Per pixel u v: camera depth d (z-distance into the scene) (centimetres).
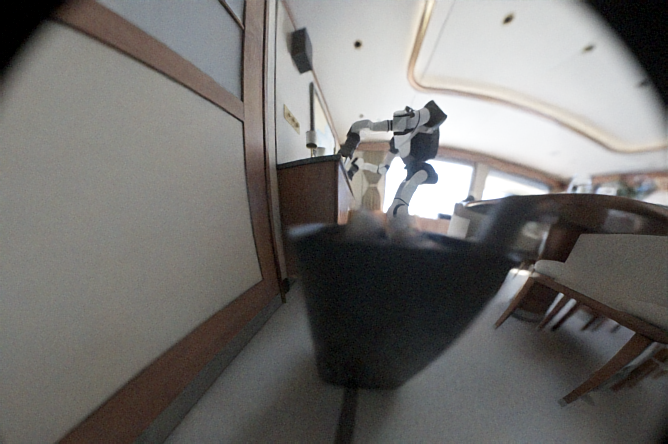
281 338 54.2
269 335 55.3
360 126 52.0
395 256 11.8
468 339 44.4
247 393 31.4
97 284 8.8
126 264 13.2
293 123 57.0
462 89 45.2
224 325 37.9
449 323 15.1
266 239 55.8
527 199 6.3
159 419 14.0
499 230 9.9
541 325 32.7
